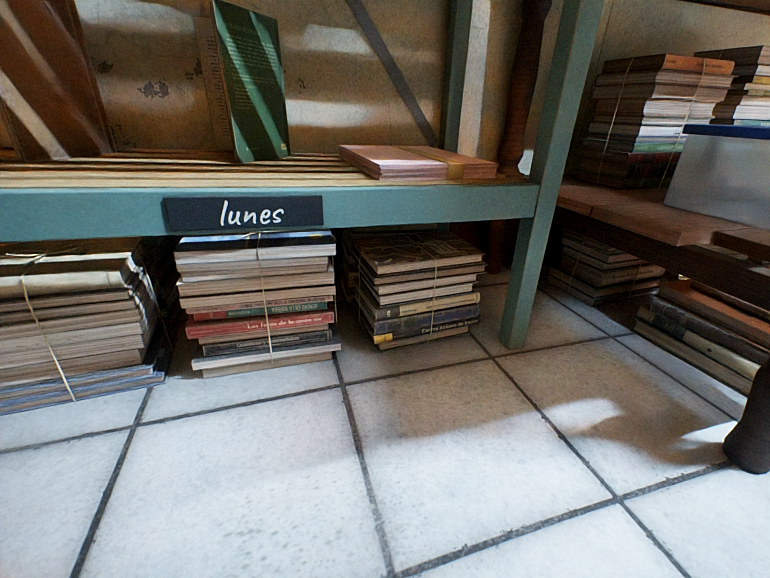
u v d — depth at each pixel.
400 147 0.789
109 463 0.469
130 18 0.664
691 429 0.562
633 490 0.466
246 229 0.471
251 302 0.577
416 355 0.689
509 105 0.882
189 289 0.544
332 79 0.796
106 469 0.461
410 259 0.644
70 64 0.572
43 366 0.534
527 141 1.003
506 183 0.598
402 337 0.687
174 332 0.694
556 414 0.572
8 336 0.490
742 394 0.637
